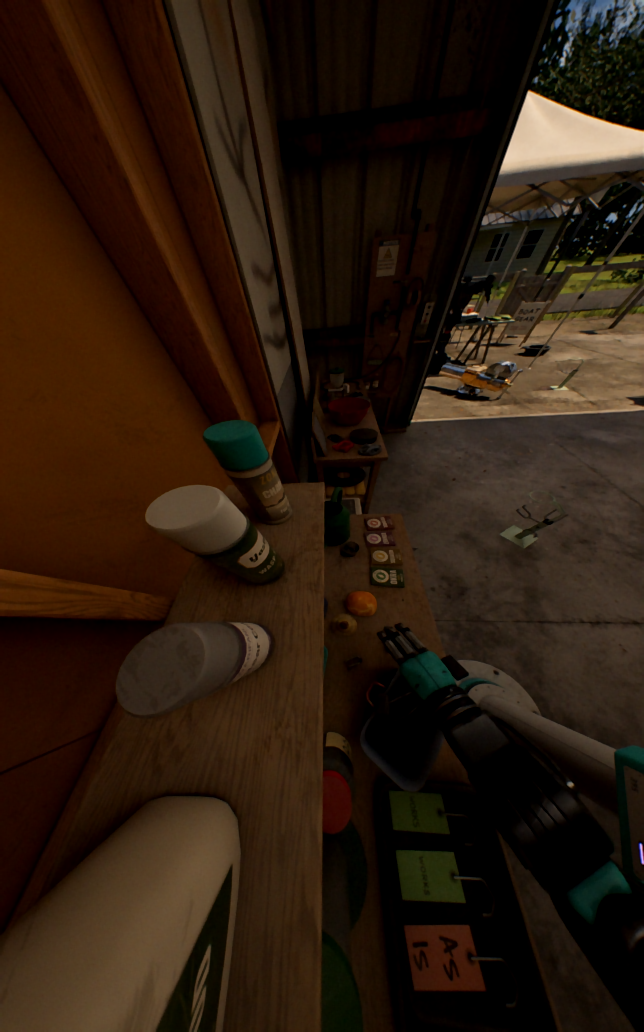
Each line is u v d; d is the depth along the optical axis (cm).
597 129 245.9
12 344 23.1
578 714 107.0
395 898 38.9
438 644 64.6
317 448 137.6
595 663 119.6
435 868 40.6
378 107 126.0
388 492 220.4
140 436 38.2
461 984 34.0
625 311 549.8
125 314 36.2
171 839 15.4
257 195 77.6
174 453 46.3
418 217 145.9
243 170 64.7
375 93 122.7
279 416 106.2
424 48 114.1
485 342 574.8
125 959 10.0
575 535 173.3
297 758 21.0
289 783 20.0
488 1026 32.1
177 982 10.7
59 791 25.6
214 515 16.0
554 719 106.4
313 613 29.8
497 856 39.4
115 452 33.7
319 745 21.5
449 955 35.4
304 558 35.6
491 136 133.0
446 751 50.5
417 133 124.9
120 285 35.5
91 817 19.4
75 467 28.4
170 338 43.2
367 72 119.3
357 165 142.7
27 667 23.4
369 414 164.4
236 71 62.0
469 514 194.6
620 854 81.8
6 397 22.6
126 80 38.0
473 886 39.4
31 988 9.1
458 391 365.0
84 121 24.6
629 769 46.9
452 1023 32.3
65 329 27.9
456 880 39.7
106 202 29.3
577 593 144.3
